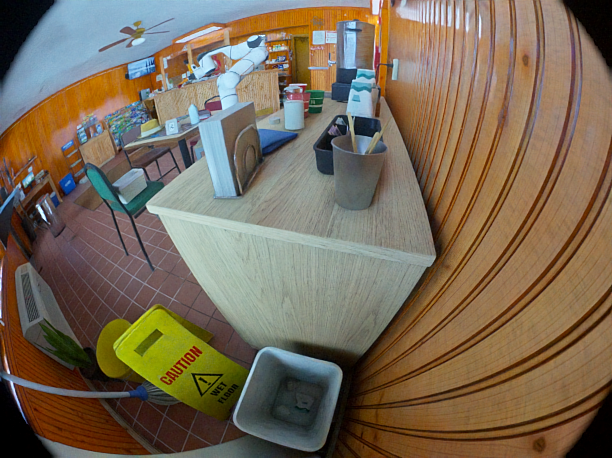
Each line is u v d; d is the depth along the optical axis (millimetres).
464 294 177
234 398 669
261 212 299
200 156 1112
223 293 511
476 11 95
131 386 640
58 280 1022
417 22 351
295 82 4976
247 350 906
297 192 335
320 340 557
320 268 322
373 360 507
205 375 553
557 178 65
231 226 296
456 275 206
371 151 276
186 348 496
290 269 345
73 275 1105
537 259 82
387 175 379
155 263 1289
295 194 331
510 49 75
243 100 3629
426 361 213
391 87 1045
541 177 81
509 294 106
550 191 73
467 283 176
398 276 288
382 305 351
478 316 140
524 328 78
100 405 420
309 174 378
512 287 104
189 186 366
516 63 76
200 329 757
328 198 321
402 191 338
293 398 734
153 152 1791
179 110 3640
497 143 138
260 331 654
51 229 1385
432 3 210
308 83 4989
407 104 584
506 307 105
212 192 344
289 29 3895
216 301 577
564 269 54
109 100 3029
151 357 403
